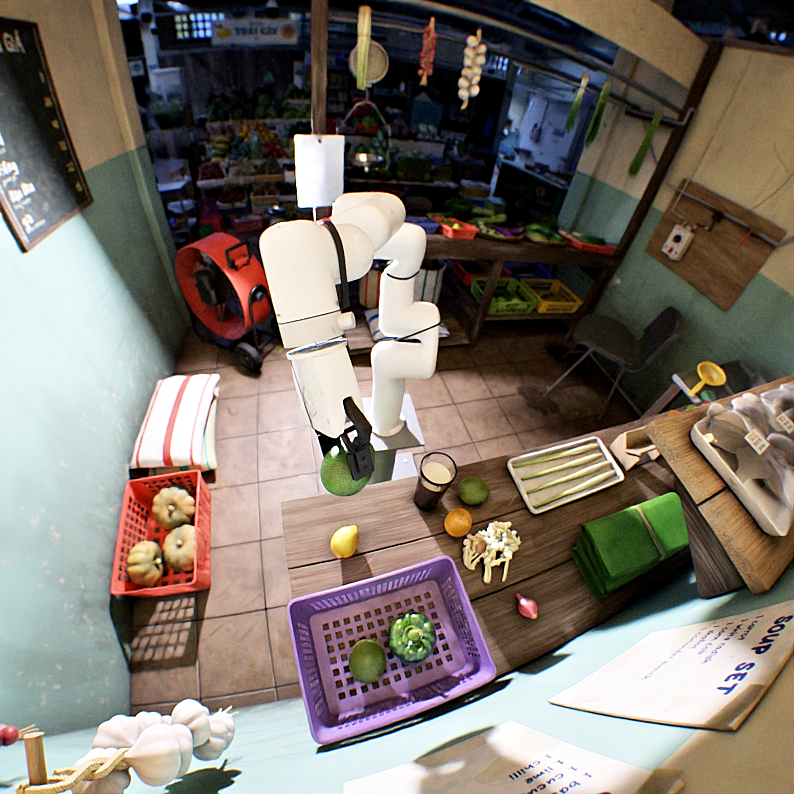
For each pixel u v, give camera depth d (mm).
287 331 331
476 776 180
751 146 1065
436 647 505
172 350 1866
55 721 487
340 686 446
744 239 1206
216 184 3263
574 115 1280
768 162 1017
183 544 1139
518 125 9694
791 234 1026
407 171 4213
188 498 1254
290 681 973
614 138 1841
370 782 212
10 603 500
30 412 701
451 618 533
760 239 1171
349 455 378
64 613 669
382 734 360
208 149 3392
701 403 1081
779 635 152
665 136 1493
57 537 729
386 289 743
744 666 149
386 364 794
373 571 584
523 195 4957
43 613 593
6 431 603
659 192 1664
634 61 1442
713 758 96
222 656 983
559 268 2739
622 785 110
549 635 530
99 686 693
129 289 1352
